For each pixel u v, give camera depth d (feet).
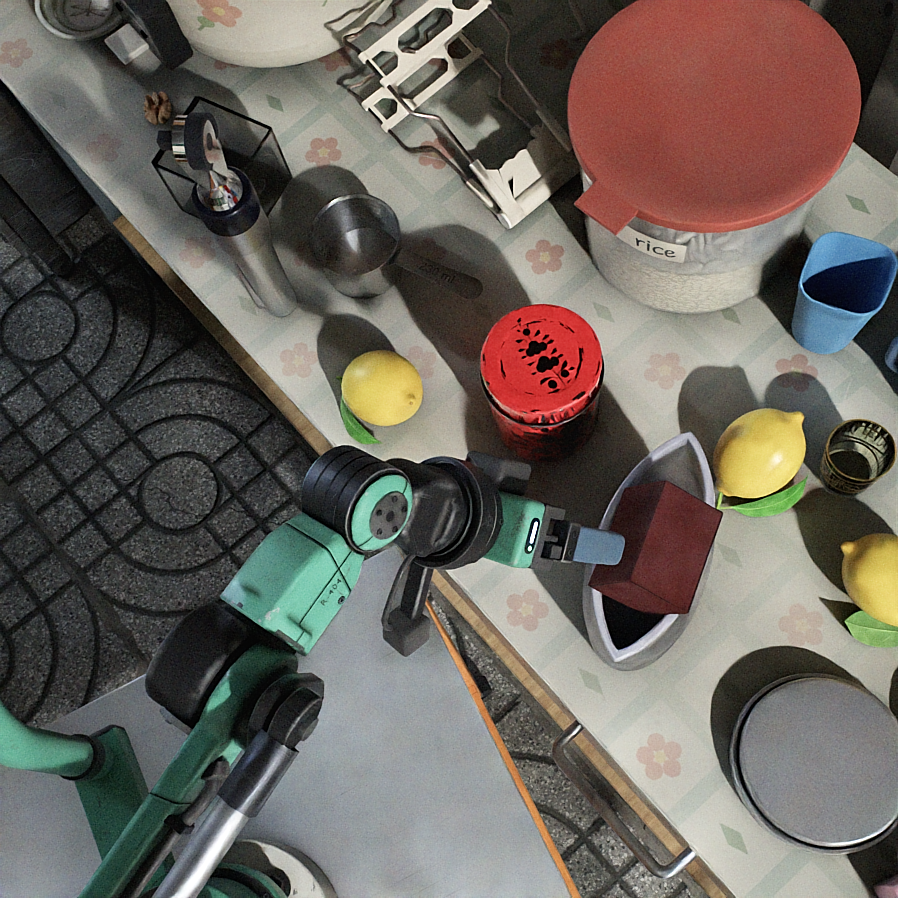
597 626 2.596
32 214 6.041
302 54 3.511
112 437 6.227
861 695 2.786
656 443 3.148
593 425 3.079
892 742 2.746
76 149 3.658
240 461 6.105
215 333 5.625
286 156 3.572
